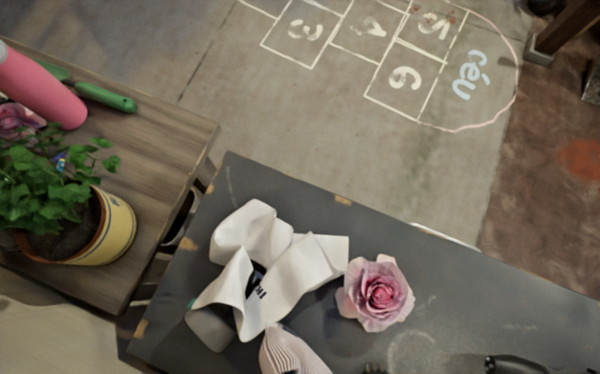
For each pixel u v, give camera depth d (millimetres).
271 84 1615
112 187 633
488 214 1454
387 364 449
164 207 624
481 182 1495
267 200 510
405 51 1685
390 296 434
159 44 1666
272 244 450
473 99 1615
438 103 1605
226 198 509
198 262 481
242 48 1670
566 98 1628
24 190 357
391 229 501
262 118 1562
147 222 616
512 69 1669
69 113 624
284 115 1569
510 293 478
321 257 444
